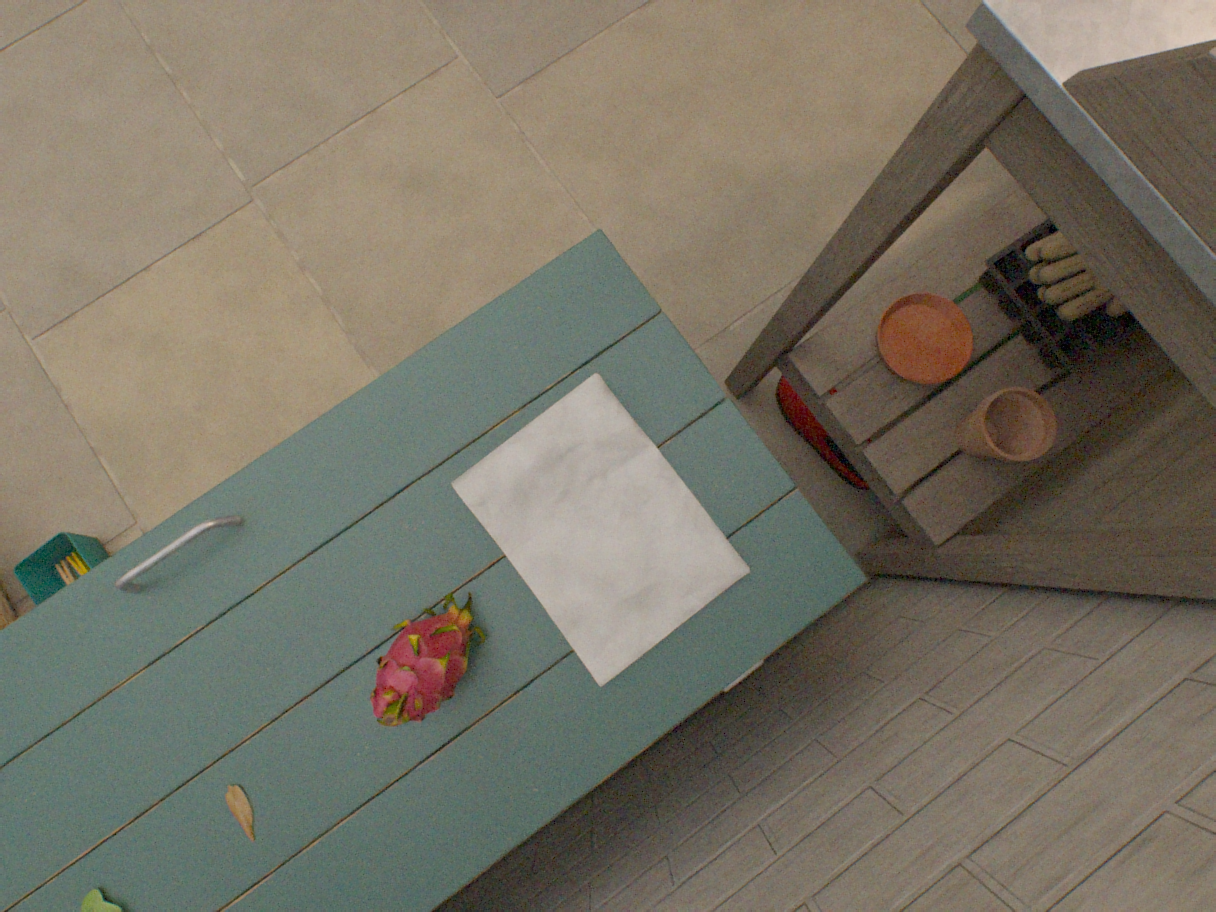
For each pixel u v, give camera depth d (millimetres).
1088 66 363
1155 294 408
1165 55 319
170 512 1168
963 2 1316
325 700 610
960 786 522
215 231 1246
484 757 602
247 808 594
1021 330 916
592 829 945
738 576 617
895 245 1240
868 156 1267
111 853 591
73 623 620
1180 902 336
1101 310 879
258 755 603
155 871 588
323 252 1239
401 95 1290
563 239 1242
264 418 1193
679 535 626
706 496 637
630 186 1258
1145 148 344
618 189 1257
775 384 1201
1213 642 485
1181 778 400
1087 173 398
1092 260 431
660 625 616
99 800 597
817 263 694
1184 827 371
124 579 586
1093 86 347
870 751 654
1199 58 301
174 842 592
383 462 642
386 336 1215
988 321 928
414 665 537
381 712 518
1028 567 701
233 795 596
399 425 648
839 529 1162
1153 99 327
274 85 1290
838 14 1312
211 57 1299
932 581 954
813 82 1290
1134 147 348
